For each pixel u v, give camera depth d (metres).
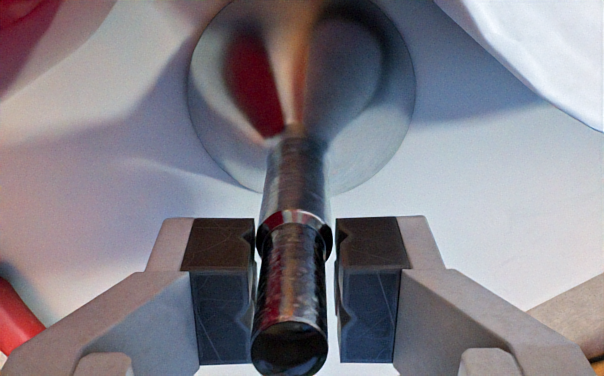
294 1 0.147
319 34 0.141
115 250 0.193
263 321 0.073
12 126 0.174
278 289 0.078
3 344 0.193
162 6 0.158
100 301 0.075
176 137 0.175
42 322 0.207
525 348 0.066
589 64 0.106
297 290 0.077
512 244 0.190
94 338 0.068
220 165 0.172
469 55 0.163
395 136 0.162
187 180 0.181
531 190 0.181
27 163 0.180
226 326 0.087
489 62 0.164
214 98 0.149
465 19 0.105
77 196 0.185
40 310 0.205
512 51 0.104
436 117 0.171
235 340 0.088
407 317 0.083
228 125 0.144
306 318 0.073
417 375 0.085
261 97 0.134
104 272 0.197
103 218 0.188
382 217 0.095
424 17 0.159
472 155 0.176
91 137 0.176
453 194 0.182
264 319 0.073
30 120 0.174
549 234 0.188
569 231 0.187
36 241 0.192
